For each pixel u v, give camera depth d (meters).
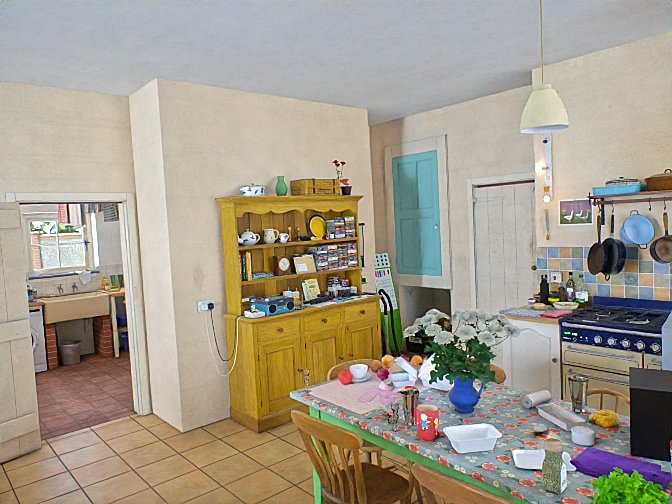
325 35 3.319
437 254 5.879
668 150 3.648
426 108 5.701
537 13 3.135
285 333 4.301
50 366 6.449
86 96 4.316
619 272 3.771
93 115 4.355
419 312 6.685
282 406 4.290
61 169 4.196
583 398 2.324
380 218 6.557
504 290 5.281
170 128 4.121
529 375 3.947
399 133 6.197
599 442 2.031
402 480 2.364
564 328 3.704
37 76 3.853
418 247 6.087
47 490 3.380
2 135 3.921
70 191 4.243
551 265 4.367
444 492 1.638
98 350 7.123
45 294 6.852
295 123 4.956
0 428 3.783
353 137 5.474
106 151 4.429
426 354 6.226
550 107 2.274
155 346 4.533
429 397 2.638
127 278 4.629
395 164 6.259
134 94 4.431
